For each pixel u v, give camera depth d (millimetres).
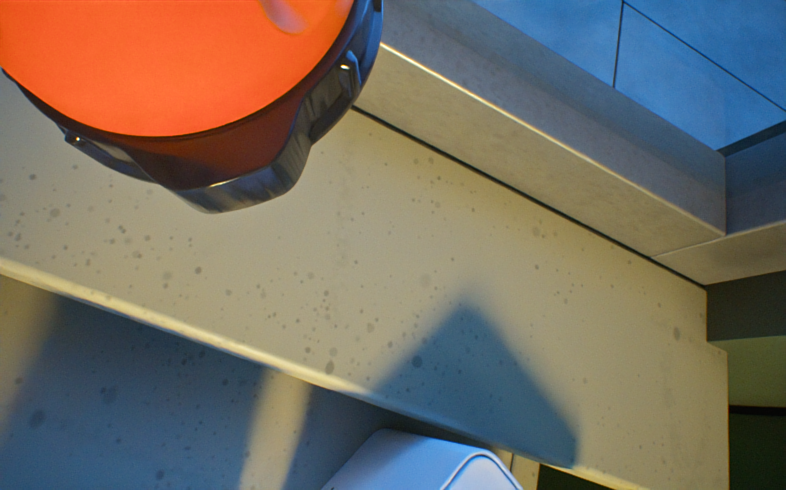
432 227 223
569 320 237
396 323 203
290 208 200
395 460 202
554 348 229
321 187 208
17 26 55
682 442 242
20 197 165
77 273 164
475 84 200
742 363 282
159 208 180
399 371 197
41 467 195
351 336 194
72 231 167
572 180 230
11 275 171
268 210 196
